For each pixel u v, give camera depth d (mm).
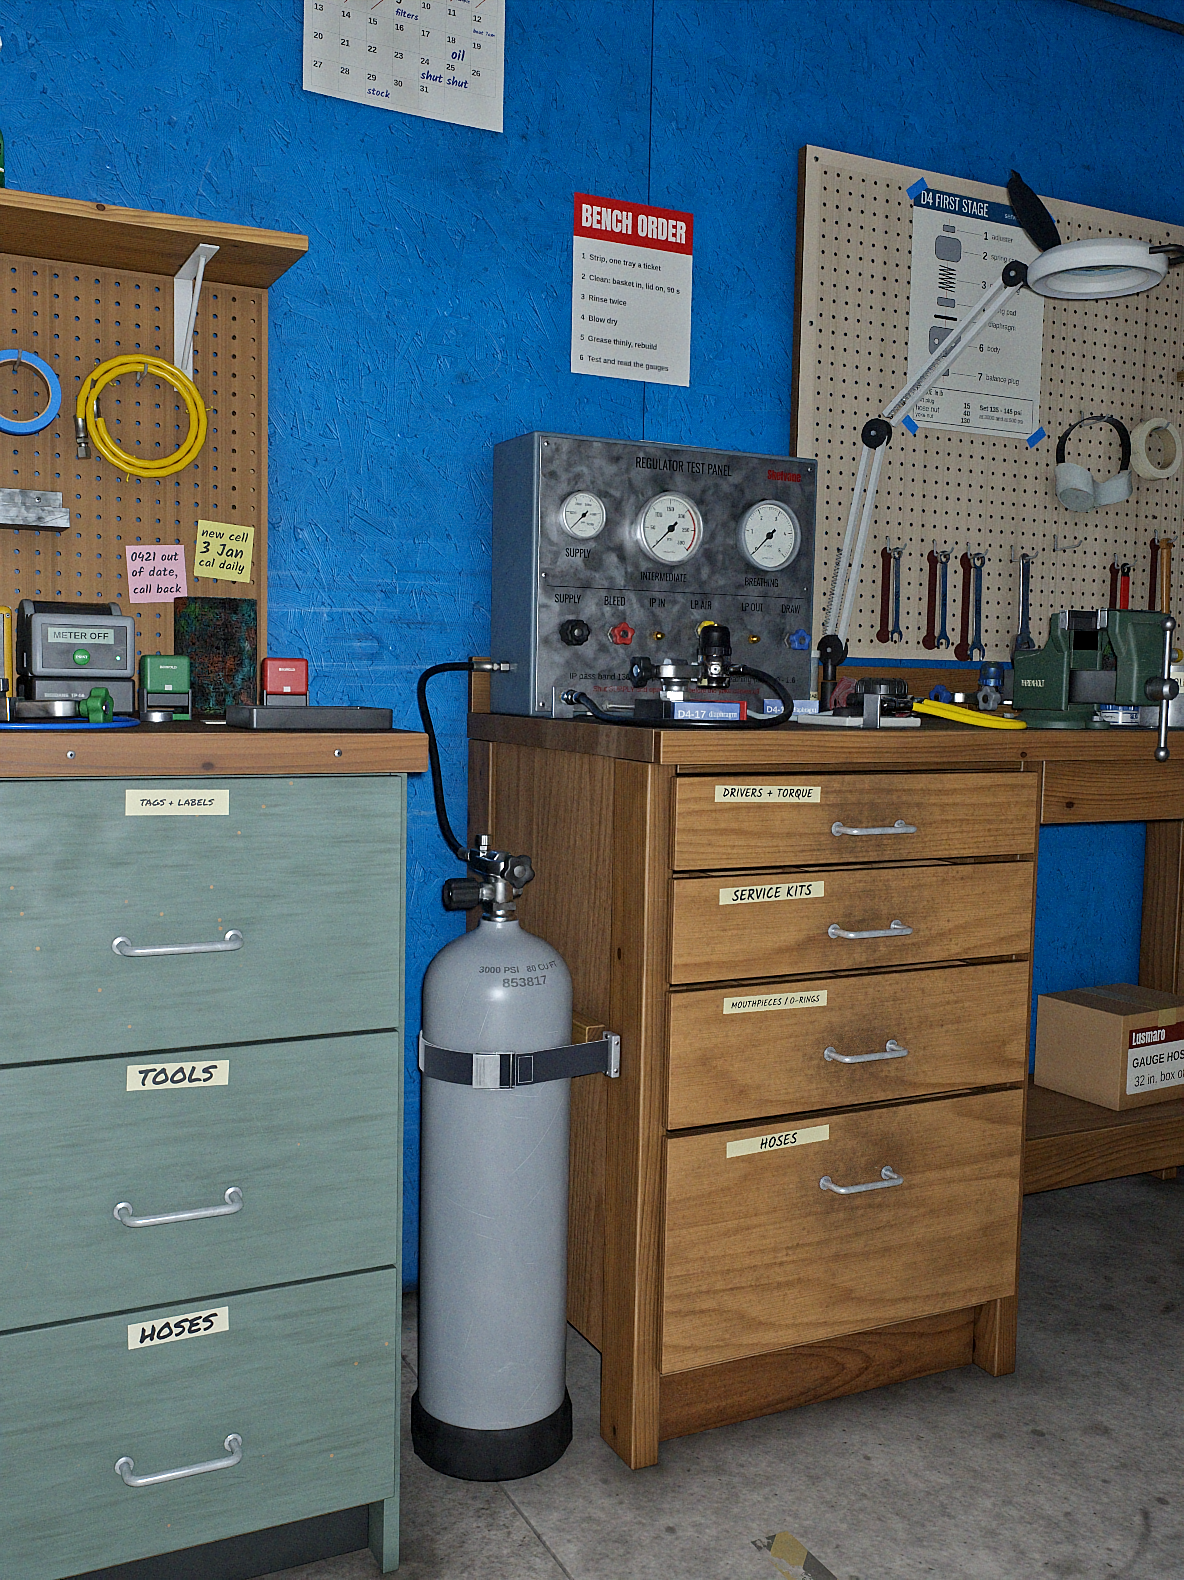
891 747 1802
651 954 1706
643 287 2272
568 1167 1776
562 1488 1714
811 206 2368
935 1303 1920
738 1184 1763
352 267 2066
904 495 2498
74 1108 1346
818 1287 1831
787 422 2412
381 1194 1489
